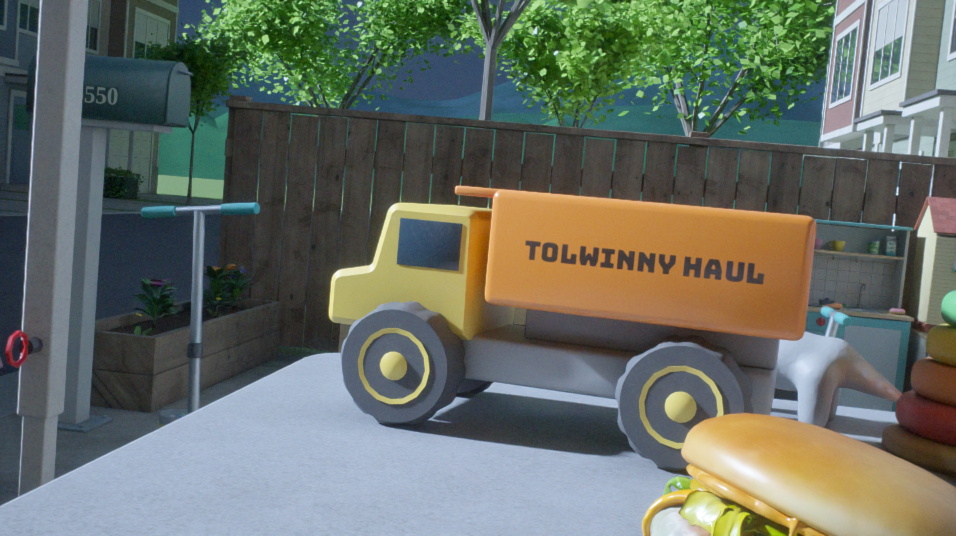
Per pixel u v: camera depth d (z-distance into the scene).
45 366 1.124
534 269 0.665
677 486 0.361
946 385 0.720
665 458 0.645
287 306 5.337
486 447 0.670
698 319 0.635
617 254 0.648
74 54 1.110
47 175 1.110
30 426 1.135
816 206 4.967
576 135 5.094
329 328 5.316
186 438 0.626
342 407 0.751
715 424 0.340
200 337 2.521
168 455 0.586
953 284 4.435
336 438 0.659
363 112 5.211
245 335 4.747
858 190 4.938
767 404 0.660
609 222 0.649
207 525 0.477
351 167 5.249
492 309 0.756
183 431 0.642
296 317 5.335
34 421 1.134
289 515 0.501
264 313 4.981
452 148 5.176
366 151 5.234
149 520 0.476
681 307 0.638
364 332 0.702
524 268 0.667
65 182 1.117
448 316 0.708
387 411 0.699
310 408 0.738
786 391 4.825
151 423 3.670
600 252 0.651
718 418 0.349
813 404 0.819
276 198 5.309
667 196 5.055
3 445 3.232
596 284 0.653
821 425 0.822
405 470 0.599
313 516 0.503
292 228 5.308
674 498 0.345
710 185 5.025
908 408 0.742
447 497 0.553
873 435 0.820
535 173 5.131
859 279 4.752
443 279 0.708
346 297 0.730
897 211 4.921
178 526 0.472
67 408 3.524
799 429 0.331
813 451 0.312
